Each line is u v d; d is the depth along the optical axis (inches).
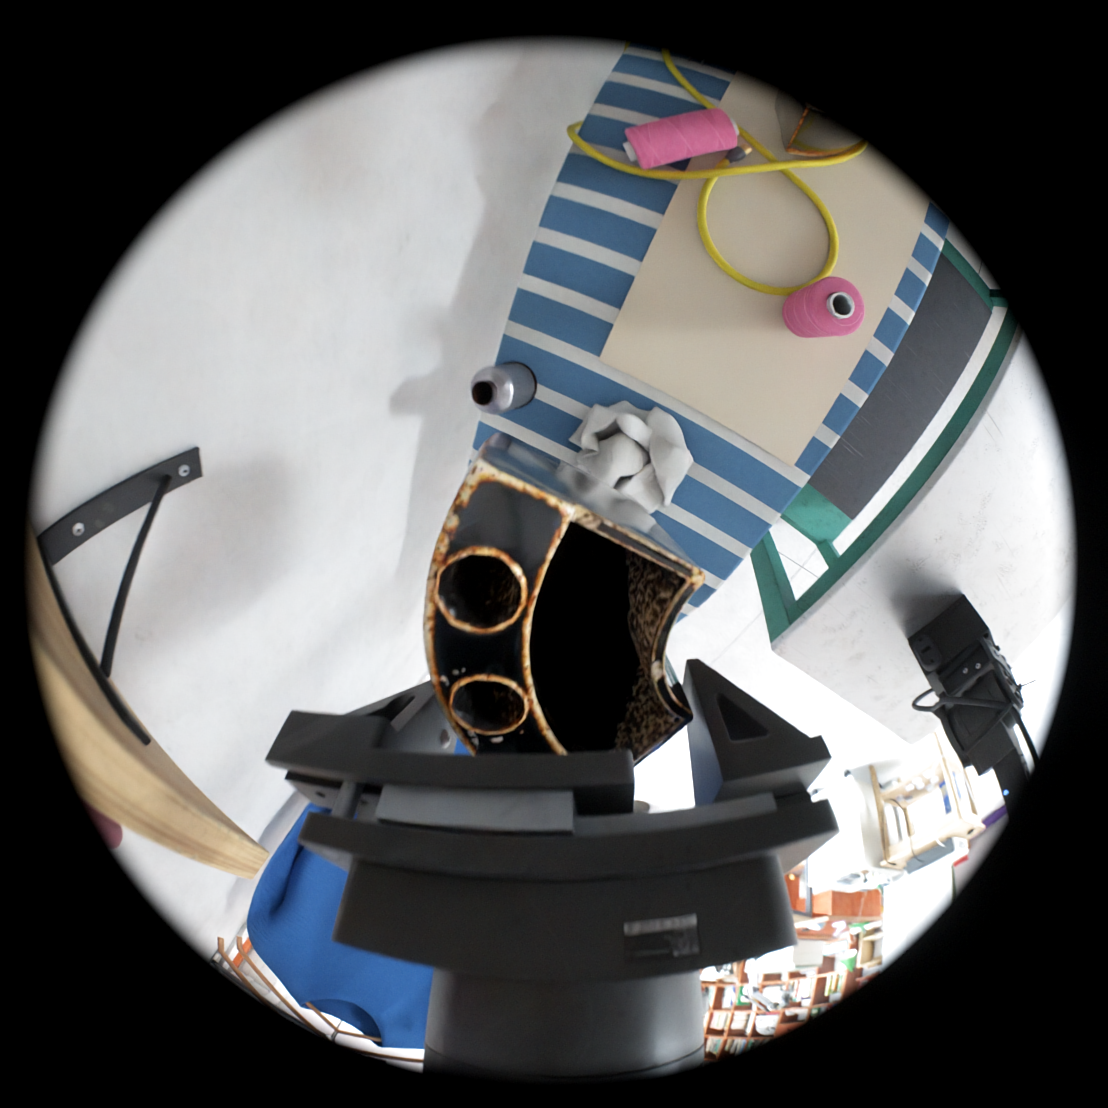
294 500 12.03
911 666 14.53
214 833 3.55
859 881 47.69
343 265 8.32
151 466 5.99
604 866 2.00
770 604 19.31
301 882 17.27
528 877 2.06
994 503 9.59
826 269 8.71
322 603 16.99
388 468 17.19
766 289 9.87
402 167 7.33
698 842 2.02
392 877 2.10
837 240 7.98
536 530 3.13
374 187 7.16
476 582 4.09
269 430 9.42
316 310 8.54
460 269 13.28
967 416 9.40
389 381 13.73
